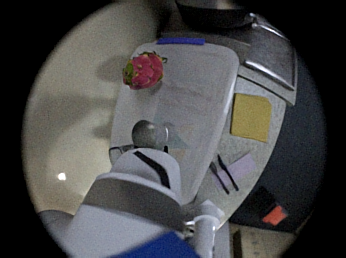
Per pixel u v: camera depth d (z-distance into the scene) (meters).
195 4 0.107
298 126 0.755
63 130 0.158
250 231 1.034
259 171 0.323
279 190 0.960
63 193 0.176
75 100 0.163
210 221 0.333
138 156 0.084
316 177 0.626
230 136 0.347
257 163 0.323
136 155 0.087
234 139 0.343
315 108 0.549
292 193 0.861
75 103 0.166
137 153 0.092
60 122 0.144
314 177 0.650
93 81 0.185
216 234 0.970
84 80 0.161
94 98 0.212
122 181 0.050
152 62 0.149
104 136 0.299
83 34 0.087
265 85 0.262
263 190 0.966
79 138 0.211
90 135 0.244
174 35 0.244
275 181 0.981
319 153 0.592
